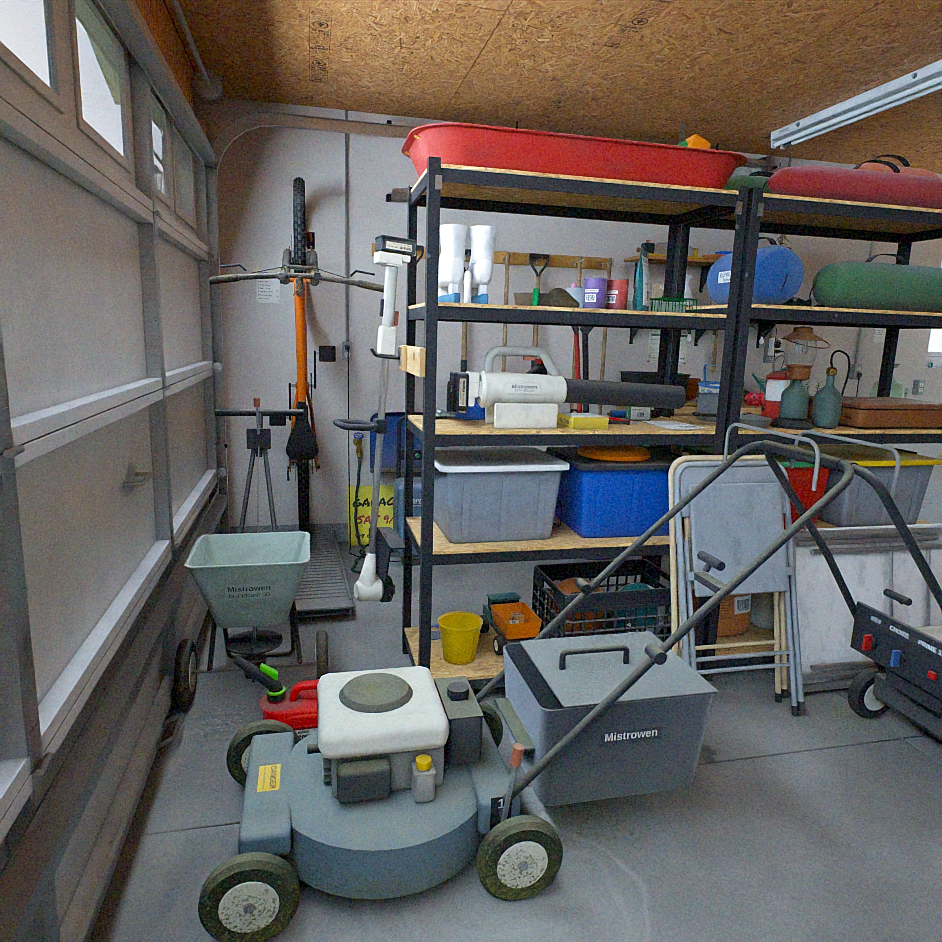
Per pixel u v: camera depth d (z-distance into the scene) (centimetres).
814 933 151.5
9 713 110.4
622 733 167.0
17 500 109.8
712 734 227.2
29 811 114.1
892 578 264.1
